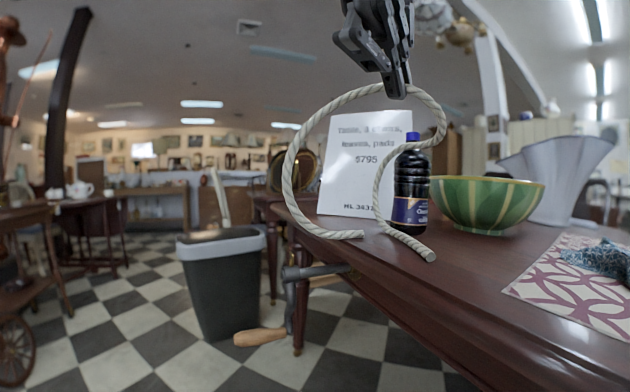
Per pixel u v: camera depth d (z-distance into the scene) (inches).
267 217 46.98
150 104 183.11
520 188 8.68
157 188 115.05
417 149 10.73
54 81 43.93
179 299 50.32
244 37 101.11
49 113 46.43
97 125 206.99
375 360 33.29
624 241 6.68
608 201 19.64
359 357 34.42
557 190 14.23
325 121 288.01
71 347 22.46
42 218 24.53
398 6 4.76
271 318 46.98
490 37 52.21
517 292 4.22
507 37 58.46
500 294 4.36
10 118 20.55
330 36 102.07
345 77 155.20
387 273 7.22
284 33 99.81
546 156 14.44
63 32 45.71
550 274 4.81
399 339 38.66
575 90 64.94
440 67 116.34
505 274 5.55
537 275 4.96
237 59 126.00
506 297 4.15
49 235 26.55
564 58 48.13
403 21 5.26
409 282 6.28
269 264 49.72
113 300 42.53
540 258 6.48
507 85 109.31
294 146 9.05
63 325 26.63
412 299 5.89
